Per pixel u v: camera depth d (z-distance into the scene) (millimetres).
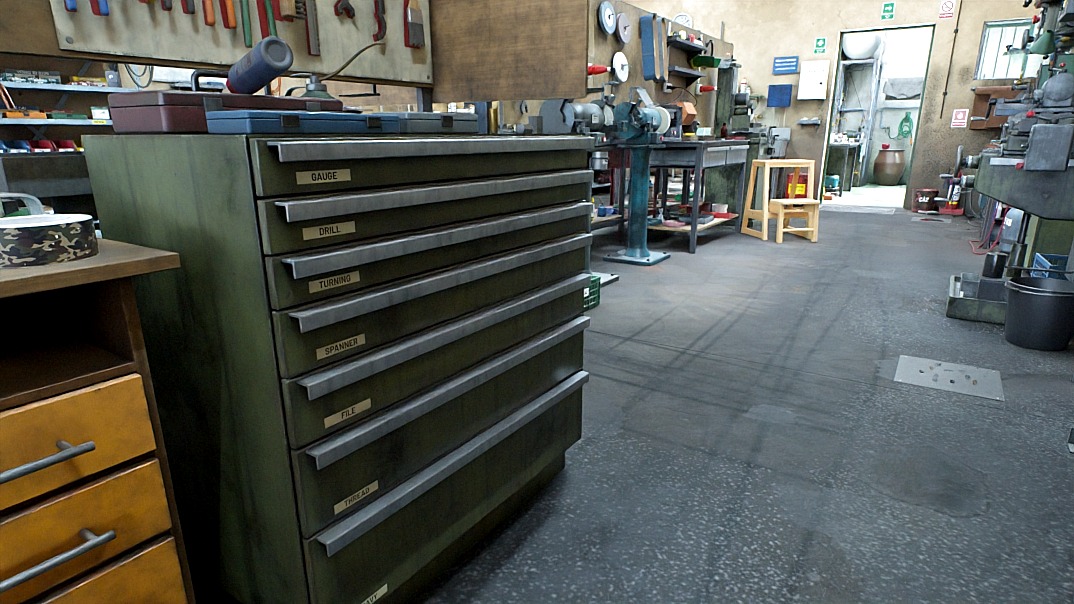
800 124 7859
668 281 3876
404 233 998
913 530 1446
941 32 6857
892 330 2906
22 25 930
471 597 1241
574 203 1440
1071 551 1372
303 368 872
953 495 1585
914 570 1314
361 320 949
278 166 791
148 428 827
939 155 7141
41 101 3767
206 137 811
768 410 2073
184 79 4425
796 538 1419
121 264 757
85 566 788
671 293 3586
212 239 863
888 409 2078
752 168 5458
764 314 3167
